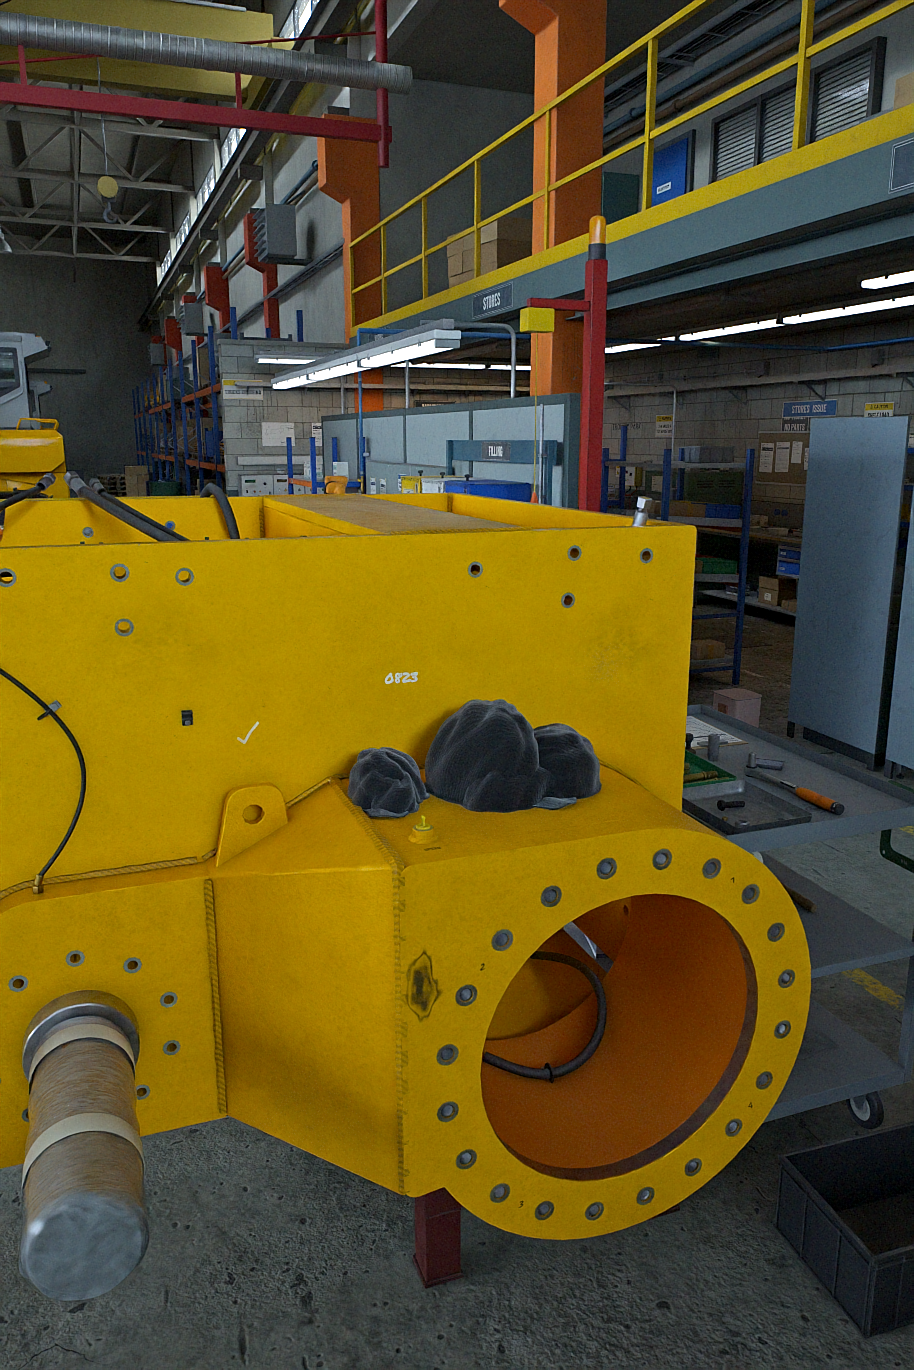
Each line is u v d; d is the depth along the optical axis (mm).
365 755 1547
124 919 1503
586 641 1748
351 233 12801
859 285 6159
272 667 1560
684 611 1806
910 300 6792
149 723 1511
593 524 2070
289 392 12960
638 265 6431
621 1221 1576
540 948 2282
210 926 1542
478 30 11174
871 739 5545
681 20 5866
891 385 8916
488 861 1346
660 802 1611
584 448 4308
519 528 1686
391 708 1645
